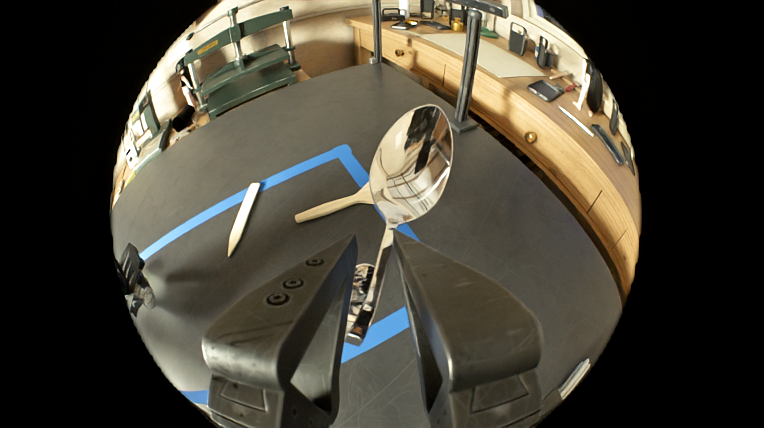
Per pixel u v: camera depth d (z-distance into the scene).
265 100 0.645
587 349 0.239
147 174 0.512
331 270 0.077
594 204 0.476
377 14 0.611
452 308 0.051
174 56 0.681
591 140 0.455
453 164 0.467
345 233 0.388
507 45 0.862
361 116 0.563
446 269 0.069
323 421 0.056
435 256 0.078
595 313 0.275
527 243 0.366
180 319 0.296
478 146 0.499
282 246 0.377
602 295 0.291
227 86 0.884
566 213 0.397
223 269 0.353
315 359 0.074
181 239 0.385
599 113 0.578
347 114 0.570
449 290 0.058
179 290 0.326
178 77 0.816
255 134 0.547
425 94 0.622
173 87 0.836
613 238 0.426
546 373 0.240
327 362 0.073
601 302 0.283
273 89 0.898
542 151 0.589
